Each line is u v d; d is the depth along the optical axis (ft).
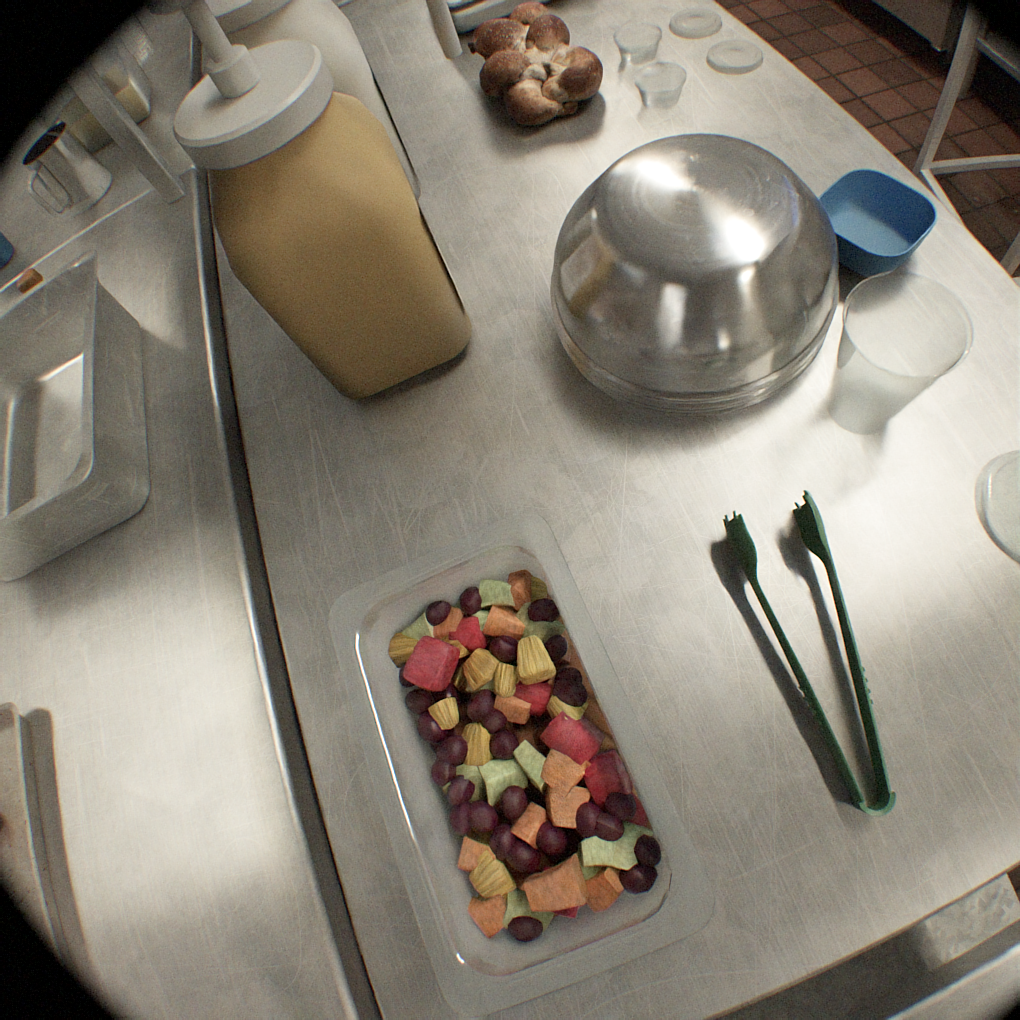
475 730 1.233
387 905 1.321
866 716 1.267
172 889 1.403
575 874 1.041
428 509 1.665
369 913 1.320
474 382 1.791
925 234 1.550
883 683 1.318
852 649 1.299
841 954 1.139
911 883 1.163
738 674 1.380
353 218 1.257
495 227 2.007
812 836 1.234
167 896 1.398
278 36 1.430
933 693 1.290
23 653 1.736
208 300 2.172
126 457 1.761
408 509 1.676
